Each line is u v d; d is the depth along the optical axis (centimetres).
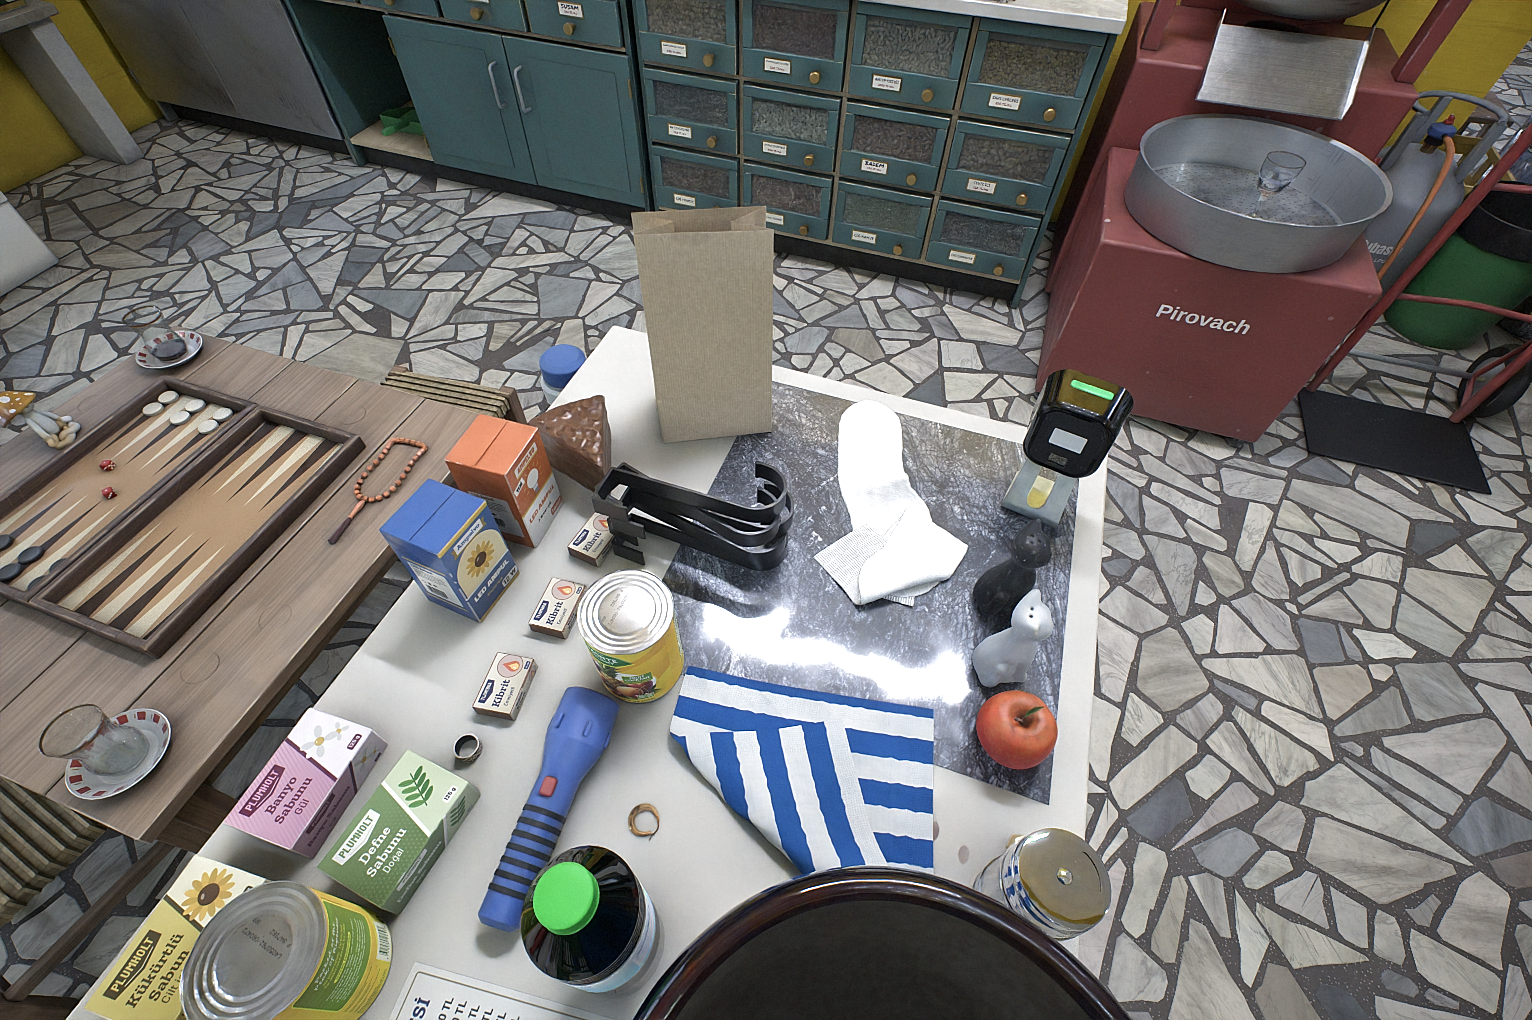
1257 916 118.0
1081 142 231.8
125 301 216.8
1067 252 206.6
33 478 105.4
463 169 259.7
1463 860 123.9
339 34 247.5
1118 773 132.2
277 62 248.0
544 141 231.9
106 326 209.2
